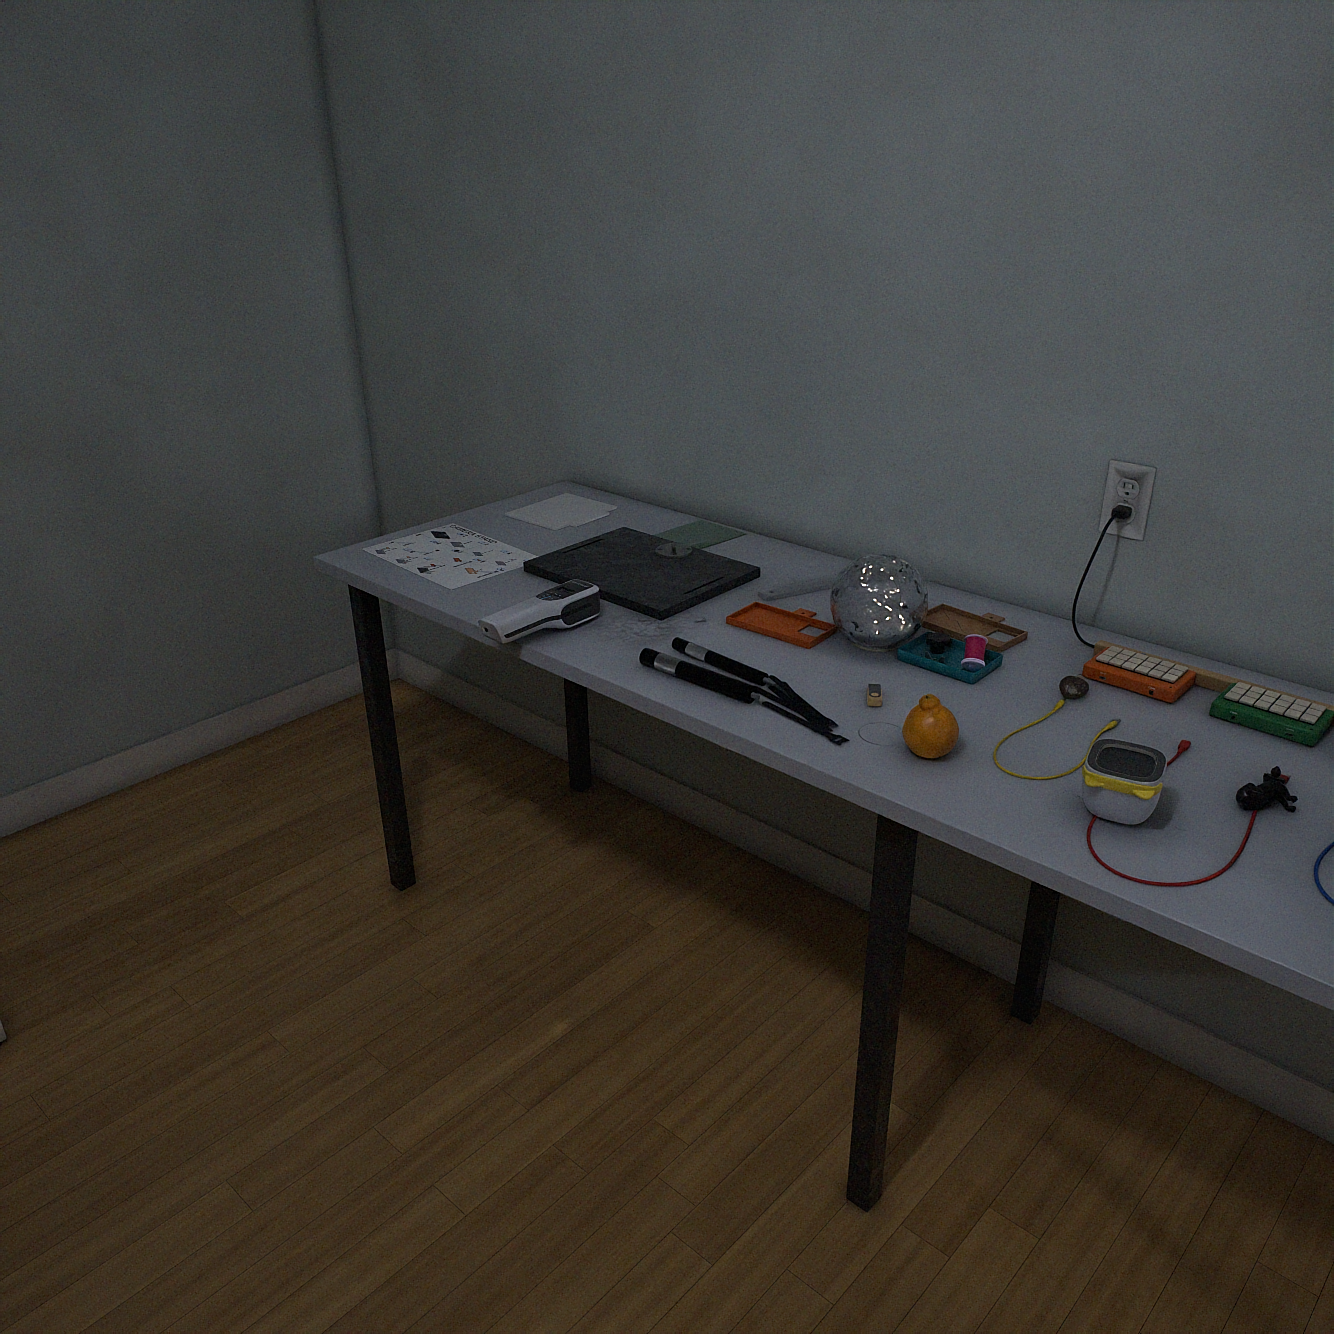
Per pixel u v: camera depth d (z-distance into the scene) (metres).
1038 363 1.745
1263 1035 1.862
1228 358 1.561
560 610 1.782
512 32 2.249
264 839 2.633
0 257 2.316
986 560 1.919
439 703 3.234
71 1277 1.641
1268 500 1.586
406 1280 1.632
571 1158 1.820
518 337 2.535
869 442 2.000
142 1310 1.595
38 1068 2.004
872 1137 1.656
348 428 3.026
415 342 2.798
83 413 2.522
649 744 2.696
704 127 2.017
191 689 2.907
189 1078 1.979
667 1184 1.774
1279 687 1.618
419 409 2.879
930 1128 1.867
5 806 2.636
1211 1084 1.945
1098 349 1.676
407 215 2.657
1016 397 1.787
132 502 2.659
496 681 3.051
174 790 2.828
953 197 1.750
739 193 2.012
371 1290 1.619
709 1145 1.840
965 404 1.851
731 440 2.213
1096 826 1.309
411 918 2.368
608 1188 1.768
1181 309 1.581
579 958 2.251
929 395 1.890
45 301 2.401
